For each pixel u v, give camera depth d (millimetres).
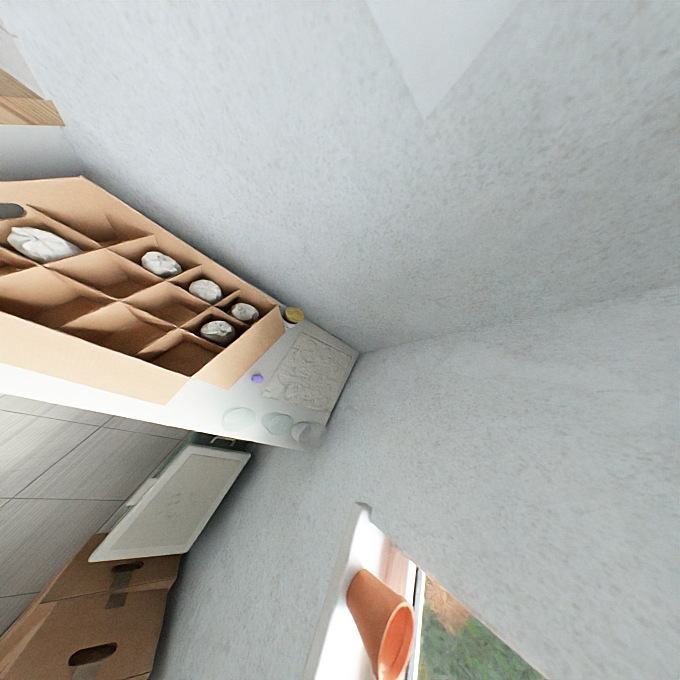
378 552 368
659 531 186
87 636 448
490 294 418
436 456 373
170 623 551
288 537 478
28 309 318
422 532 308
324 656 266
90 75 273
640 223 253
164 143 327
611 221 259
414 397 513
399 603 274
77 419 748
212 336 423
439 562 272
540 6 155
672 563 173
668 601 164
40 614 476
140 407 391
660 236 258
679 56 157
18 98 291
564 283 352
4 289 271
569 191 244
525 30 165
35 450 674
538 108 197
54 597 498
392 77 205
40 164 366
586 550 205
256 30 202
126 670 419
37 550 631
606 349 309
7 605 580
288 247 458
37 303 321
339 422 664
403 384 577
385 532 343
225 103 260
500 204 275
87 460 738
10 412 663
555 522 230
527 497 258
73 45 251
